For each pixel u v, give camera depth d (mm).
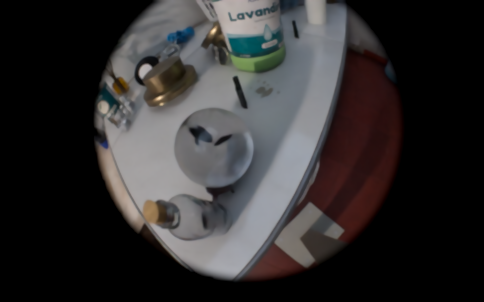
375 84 1297
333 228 733
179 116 247
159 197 170
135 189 183
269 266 685
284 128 191
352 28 1428
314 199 902
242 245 124
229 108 230
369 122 1091
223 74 285
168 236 136
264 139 189
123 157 228
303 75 238
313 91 215
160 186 180
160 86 241
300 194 144
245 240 127
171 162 199
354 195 824
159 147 219
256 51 227
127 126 263
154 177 190
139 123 270
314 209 853
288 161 167
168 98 245
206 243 129
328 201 865
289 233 800
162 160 204
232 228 137
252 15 175
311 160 162
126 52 372
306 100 208
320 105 199
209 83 279
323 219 794
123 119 252
